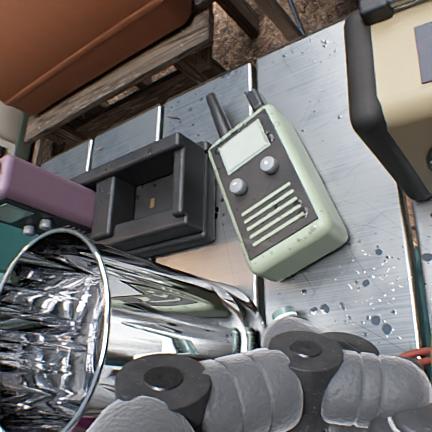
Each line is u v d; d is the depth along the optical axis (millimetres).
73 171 483
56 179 350
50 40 1027
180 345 217
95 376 177
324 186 284
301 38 344
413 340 232
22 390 241
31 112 1301
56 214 348
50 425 231
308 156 296
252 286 303
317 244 257
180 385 106
